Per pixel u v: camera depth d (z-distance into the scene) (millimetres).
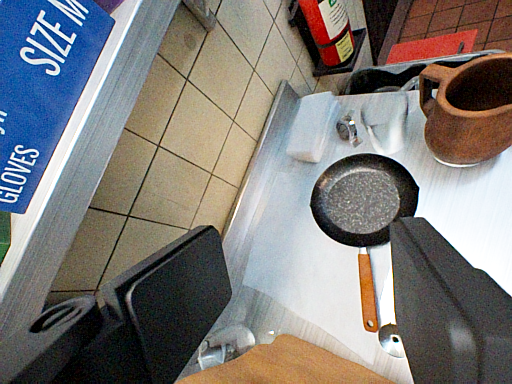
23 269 171
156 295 53
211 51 486
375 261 473
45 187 183
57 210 178
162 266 55
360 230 501
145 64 201
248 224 692
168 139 460
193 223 560
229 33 510
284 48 662
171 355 55
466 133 338
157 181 463
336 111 621
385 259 463
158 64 412
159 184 468
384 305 442
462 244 402
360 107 597
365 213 506
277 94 672
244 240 695
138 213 449
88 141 183
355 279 485
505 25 1189
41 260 178
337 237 509
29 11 177
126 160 410
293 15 629
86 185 189
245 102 595
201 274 69
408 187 463
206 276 71
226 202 630
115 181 404
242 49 548
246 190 647
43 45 186
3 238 201
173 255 60
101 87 181
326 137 622
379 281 458
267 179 713
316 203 568
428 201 450
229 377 315
